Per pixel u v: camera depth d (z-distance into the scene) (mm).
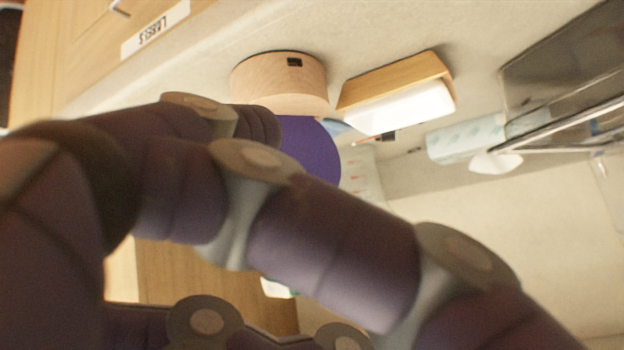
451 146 614
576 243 641
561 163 652
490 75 422
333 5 258
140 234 54
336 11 265
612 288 600
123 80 341
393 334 56
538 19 303
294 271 55
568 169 659
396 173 820
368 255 53
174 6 373
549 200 673
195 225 55
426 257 52
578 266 635
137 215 51
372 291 52
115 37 435
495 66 397
